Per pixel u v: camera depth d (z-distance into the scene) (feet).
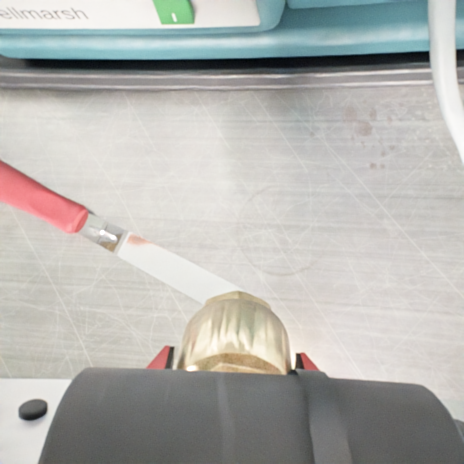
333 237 1.097
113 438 0.279
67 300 1.185
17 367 1.176
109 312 1.160
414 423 0.298
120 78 1.194
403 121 1.117
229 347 0.625
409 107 1.120
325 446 0.277
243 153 1.173
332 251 1.092
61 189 1.242
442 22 0.654
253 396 0.308
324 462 0.270
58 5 1.016
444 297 1.034
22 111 1.303
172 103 1.231
